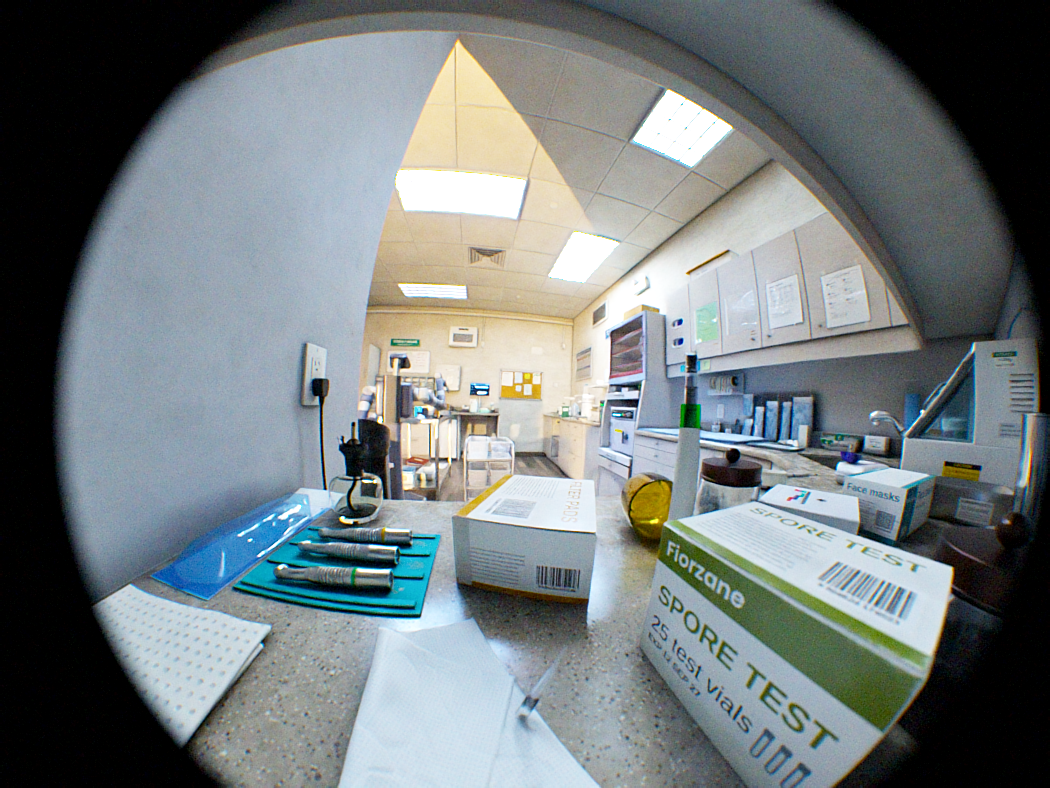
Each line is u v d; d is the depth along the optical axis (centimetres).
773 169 117.4
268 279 24.5
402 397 186.3
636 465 214.2
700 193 173.6
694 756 6.1
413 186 177.8
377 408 179.3
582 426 337.2
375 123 36.8
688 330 192.1
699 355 181.5
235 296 19.3
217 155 9.6
